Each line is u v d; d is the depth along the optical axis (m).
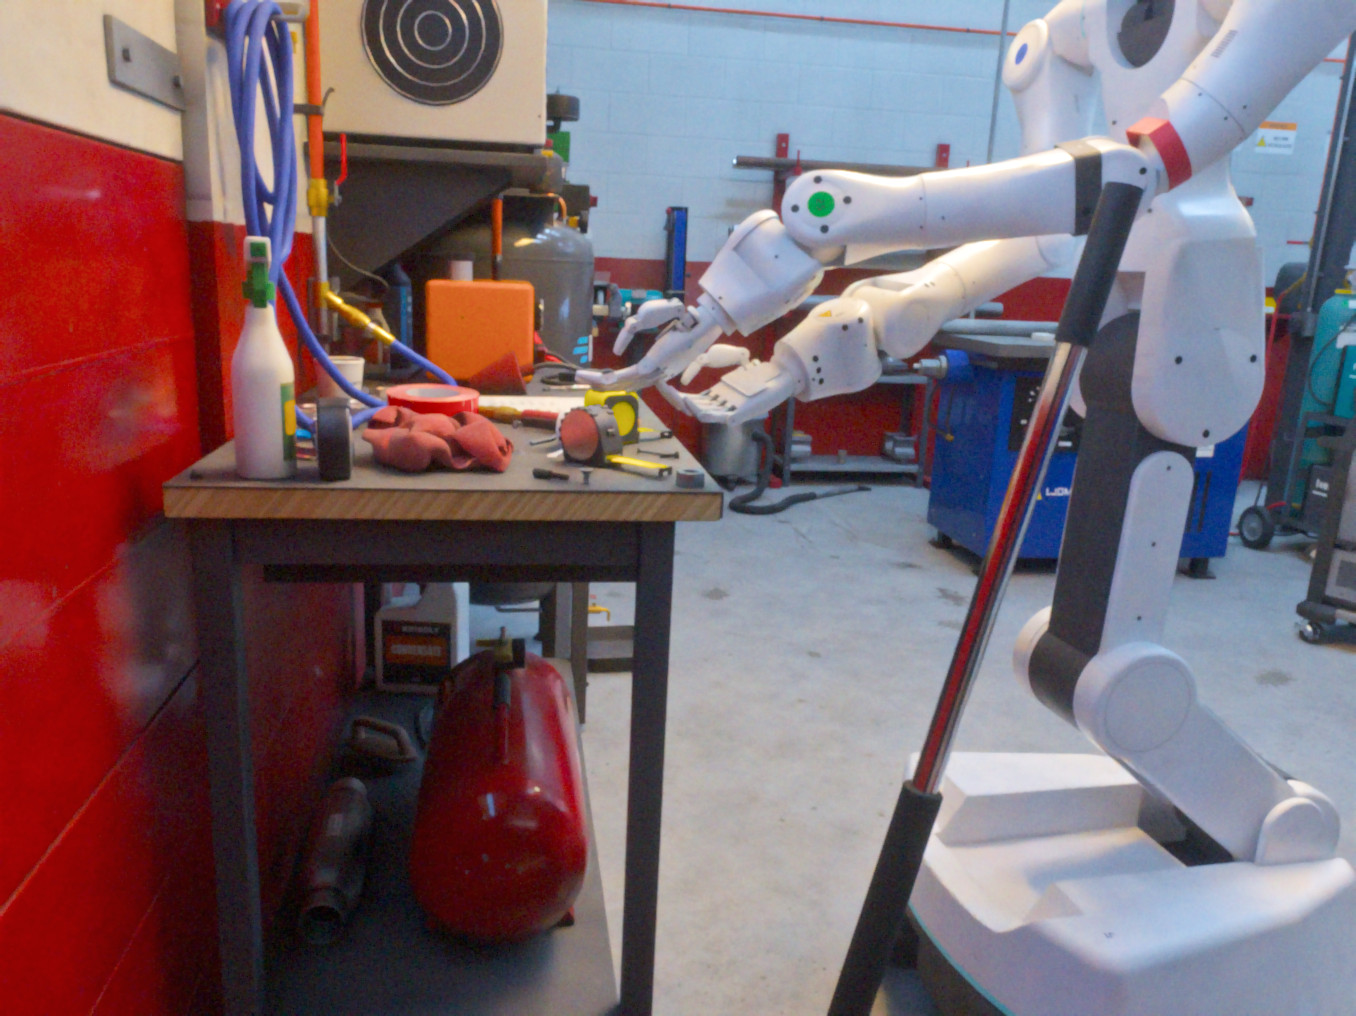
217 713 1.144
